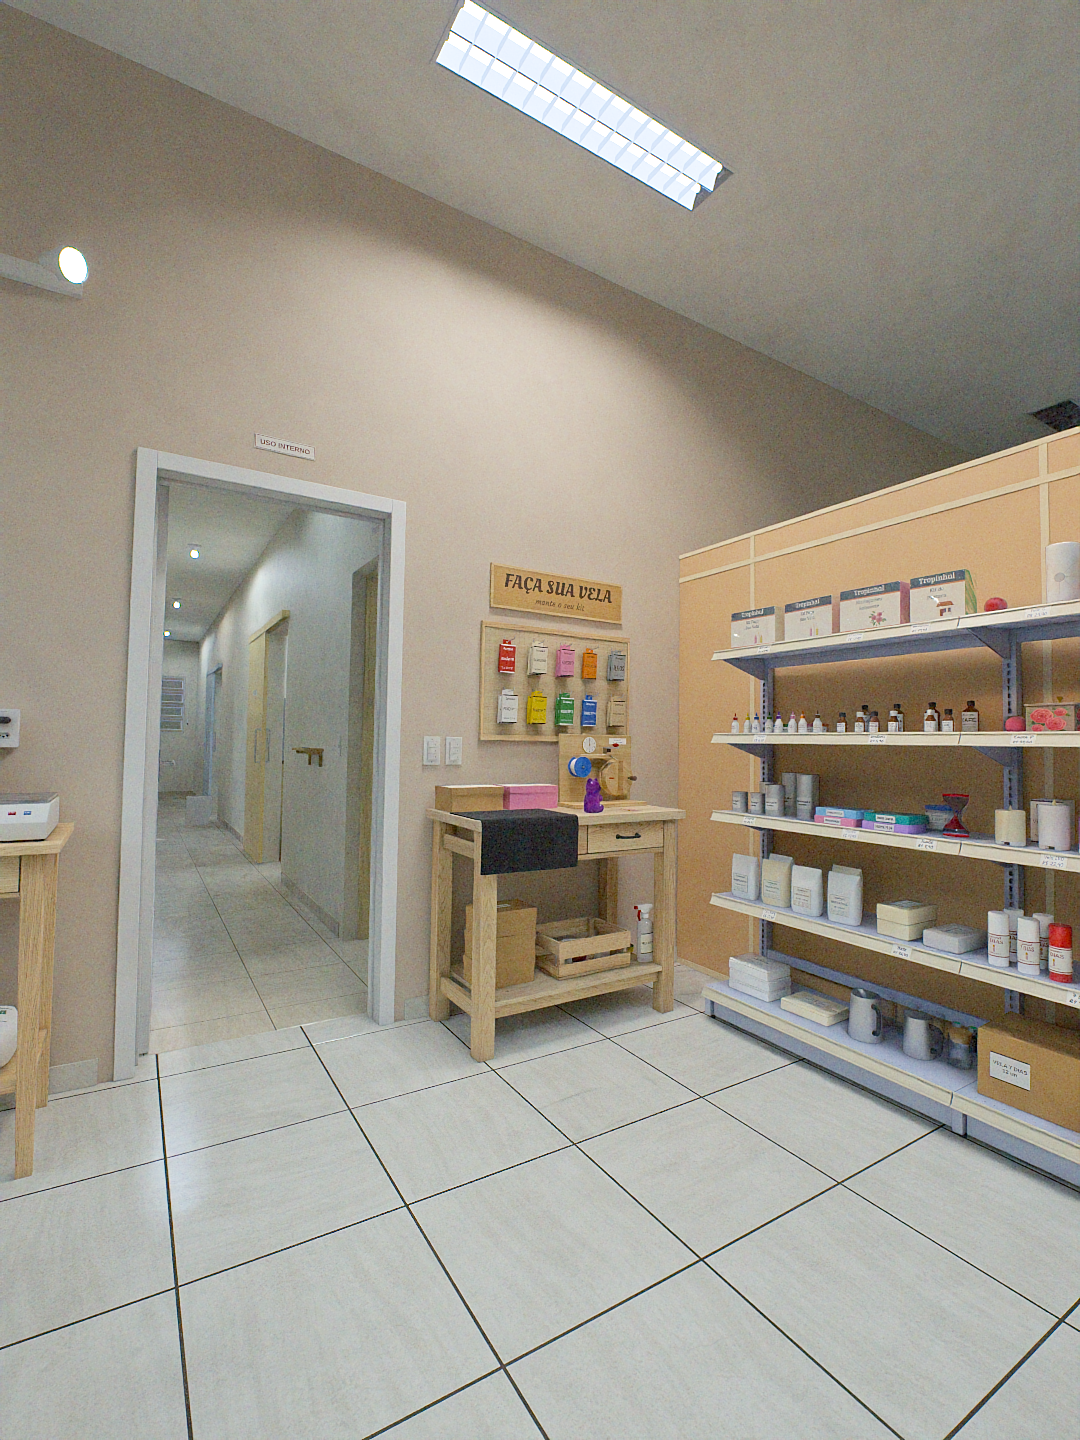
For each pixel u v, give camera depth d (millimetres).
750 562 3164
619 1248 1495
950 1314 1321
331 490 2603
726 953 3211
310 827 4522
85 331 2194
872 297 3467
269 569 6288
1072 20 2095
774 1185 1718
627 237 3088
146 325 2289
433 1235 1526
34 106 2129
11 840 1707
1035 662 2146
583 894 3201
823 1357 1226
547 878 3096
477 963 2389
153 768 2402
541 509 3130
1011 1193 1690
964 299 3463
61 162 2166
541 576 3103
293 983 3099
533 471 3112
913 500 2506
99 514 2205
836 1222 1584
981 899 2258
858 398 4489
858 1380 1180
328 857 4094
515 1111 2054
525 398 3098
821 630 2506
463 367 2933
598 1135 1935
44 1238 1483
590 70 2307
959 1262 1458
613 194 2842
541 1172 1761
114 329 2239
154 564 2355
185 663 12920
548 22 2149
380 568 2793
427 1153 1834
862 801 2643
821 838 2794
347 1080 2223
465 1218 1584
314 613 4636
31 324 2117
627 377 3428
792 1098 2150
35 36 2133
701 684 3416
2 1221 1531
